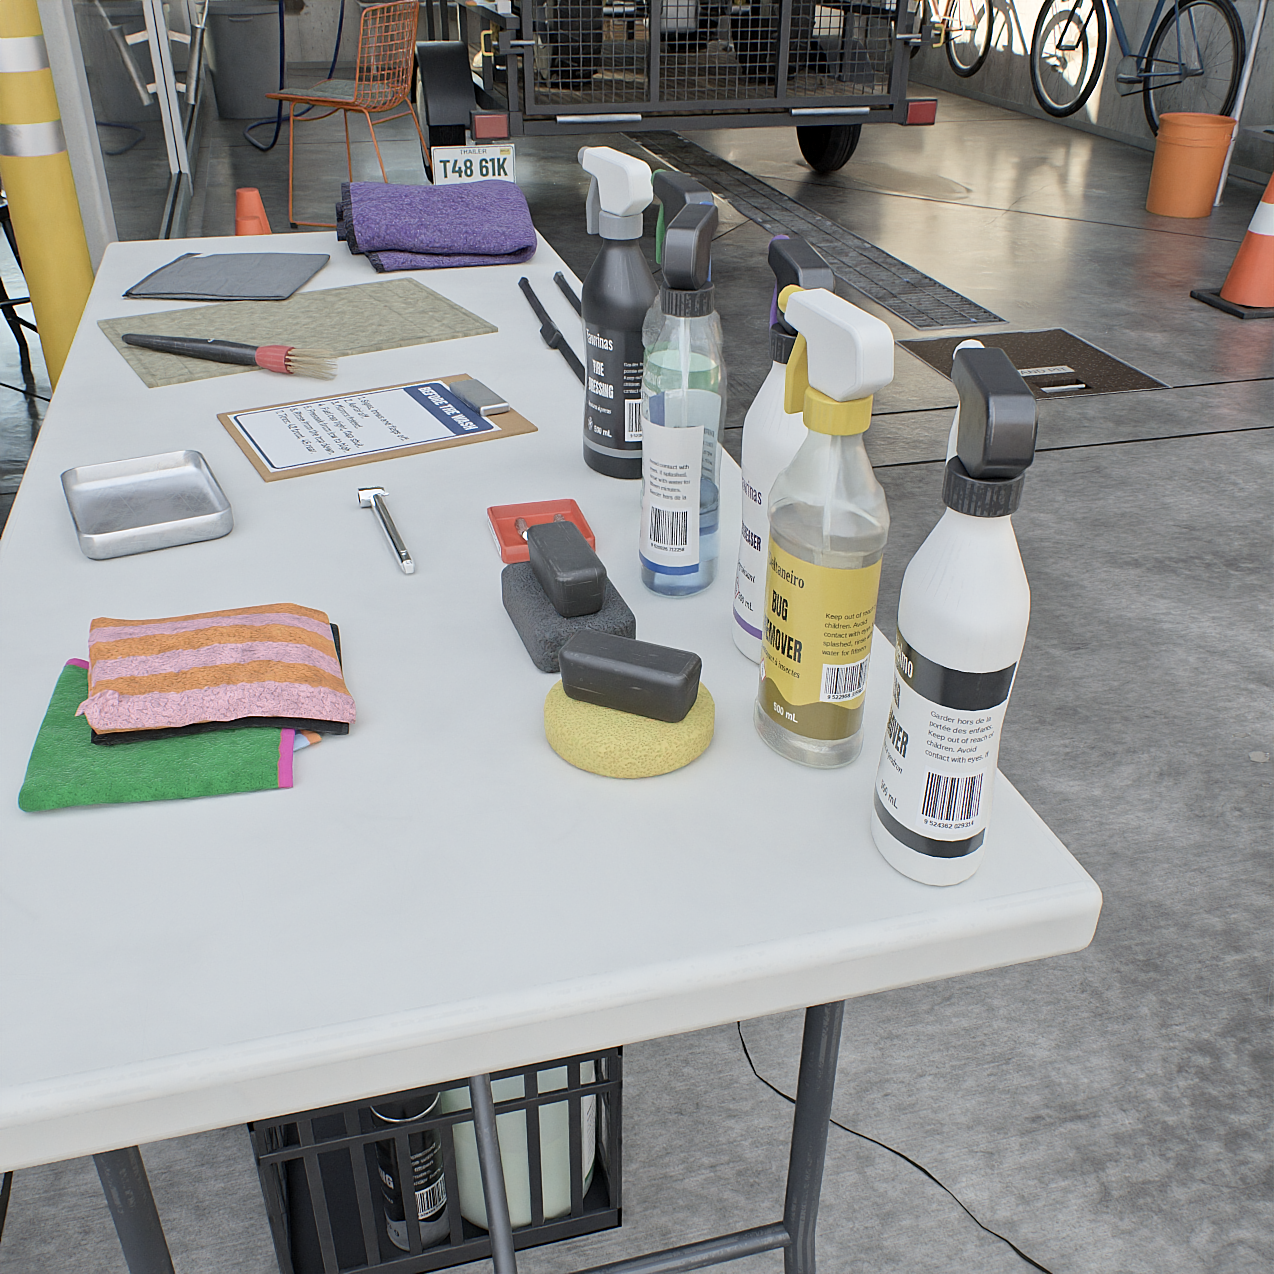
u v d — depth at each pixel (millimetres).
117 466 1033
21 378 3452
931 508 2785
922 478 2927
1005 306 4160
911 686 594
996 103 8055
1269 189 3993
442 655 819
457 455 1106
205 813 677
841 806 688
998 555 558
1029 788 1919
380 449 1105
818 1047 837
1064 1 7146
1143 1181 1337
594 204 1006
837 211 5363
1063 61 7336
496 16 4636
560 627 792
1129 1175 1343
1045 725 2065
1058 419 3265
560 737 711
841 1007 823
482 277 1609
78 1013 557
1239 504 2820
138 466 1041
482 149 4664
